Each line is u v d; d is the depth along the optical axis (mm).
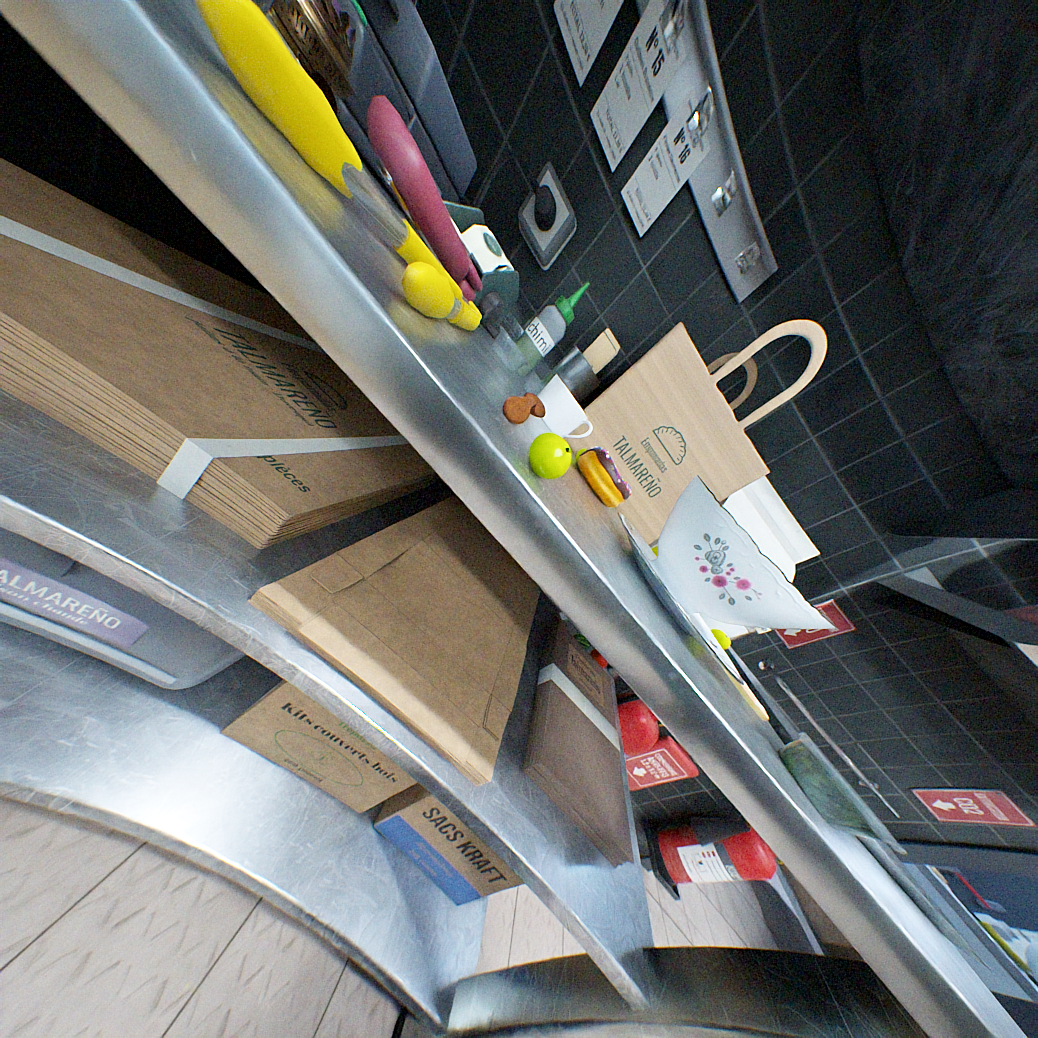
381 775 527
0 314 277
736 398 609
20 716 445
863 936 249
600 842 475
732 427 491
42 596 435
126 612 436
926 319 555
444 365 168
